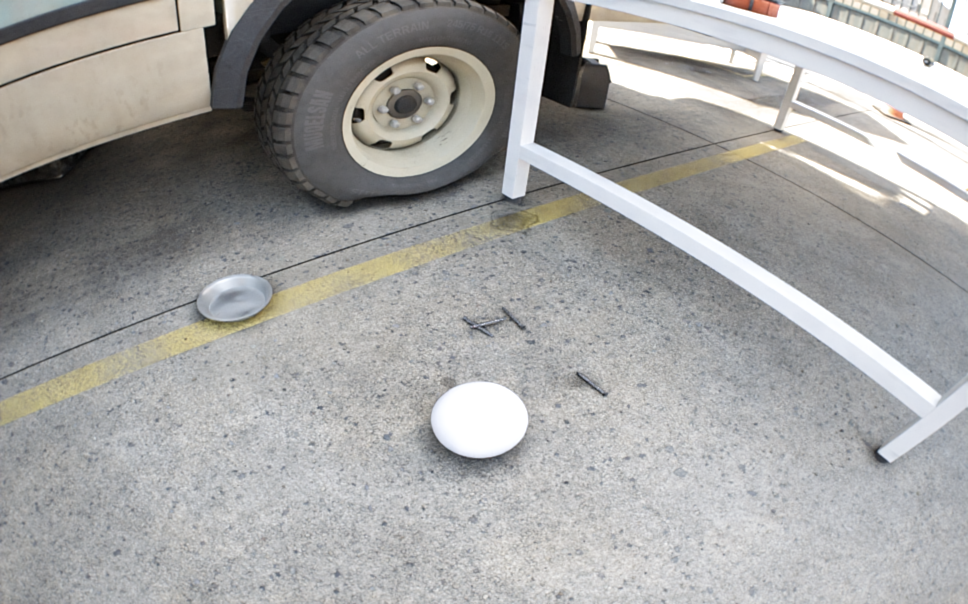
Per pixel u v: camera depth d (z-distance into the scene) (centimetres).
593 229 143.5
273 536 73.3
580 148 184.8
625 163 177.9
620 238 141.0
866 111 310.0
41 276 117.7
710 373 105.0
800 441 91.0
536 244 136.5
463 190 155.8
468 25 114.5
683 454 89.4
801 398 99.8
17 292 112.1
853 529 73.9
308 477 82.8
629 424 94.7
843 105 307.7
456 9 109.7
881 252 148.5
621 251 136.4
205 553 68.9
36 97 70.1
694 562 72.1
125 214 141.6
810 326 90.9
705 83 283.6
